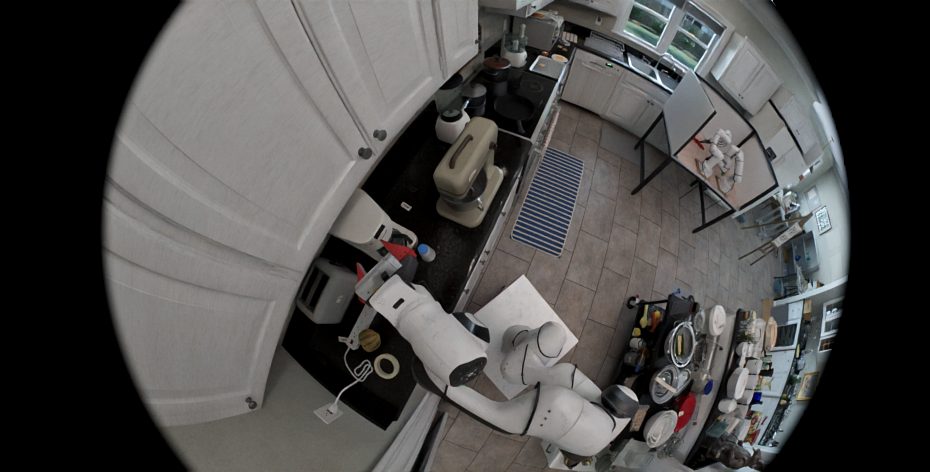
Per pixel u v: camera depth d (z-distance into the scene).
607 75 1.796
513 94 1.221
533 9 0.970
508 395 0.853
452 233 0.966
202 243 0.169
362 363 0.763
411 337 0.306
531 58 1.498
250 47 0.118
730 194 1.222
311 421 0.414
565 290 1.746
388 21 0.311
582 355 1.547
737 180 0.980
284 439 0.266
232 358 0.224
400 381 0.750
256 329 0.303
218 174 0.167
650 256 1.815
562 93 2.384
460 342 0.287
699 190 1.886
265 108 0.203
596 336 1.596
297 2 0.131
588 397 0.408
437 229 0.974
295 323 0.748
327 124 0.343
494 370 0.899
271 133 0.236
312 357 0.764
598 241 1.885
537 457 1.218
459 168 0.681
